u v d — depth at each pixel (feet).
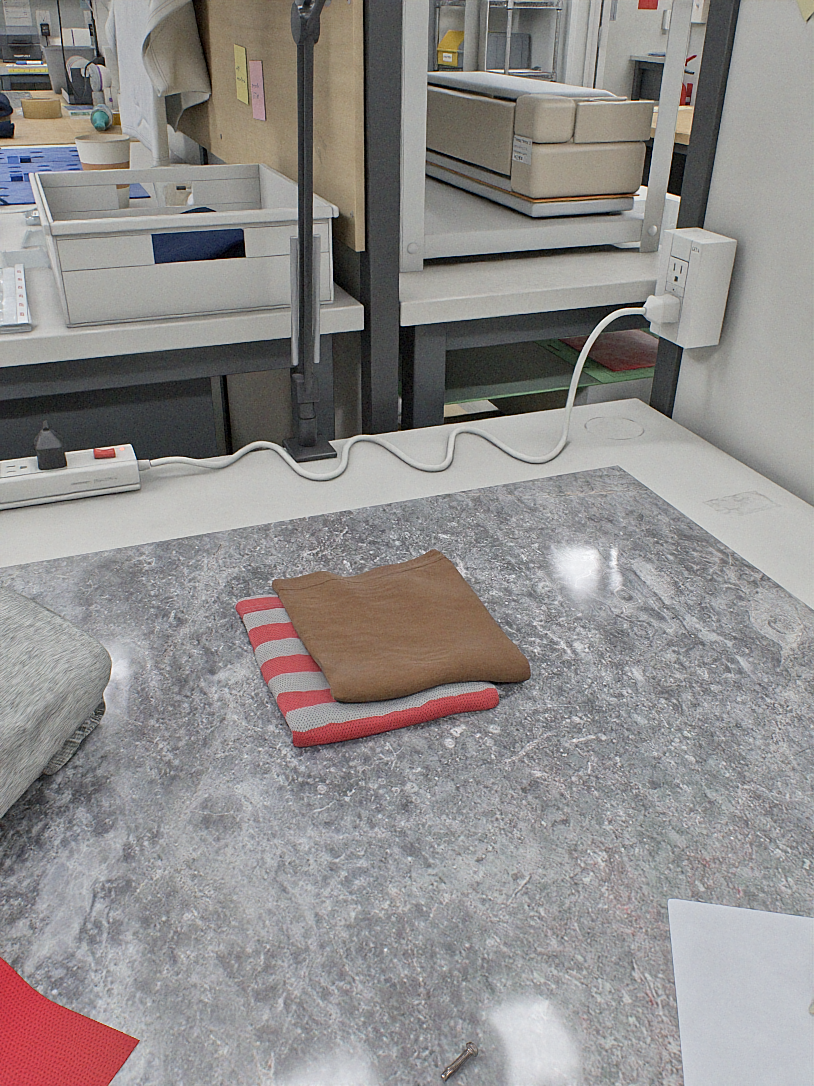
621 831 1.938
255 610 2.544
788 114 3.103
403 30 3.618
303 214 3.099
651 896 1.798
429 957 1.677
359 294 3.832
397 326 3.717
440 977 1.643
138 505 3.166
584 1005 1.600
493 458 3.527
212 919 1.741
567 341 5.099
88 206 4.152
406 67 3.686
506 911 1.764
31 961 1.661
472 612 2.500
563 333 4.155
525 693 2.322
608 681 2.367
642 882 1.826
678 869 1.855
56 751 1.942
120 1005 1.590
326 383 3.837
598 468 3.451
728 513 3.168
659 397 3.980
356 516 3.107
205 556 2.873
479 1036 1.550
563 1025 1.569
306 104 2.833
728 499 3.257
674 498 3.259
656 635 2.542
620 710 2.270
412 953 1.684
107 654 2.024
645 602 2.681
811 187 3.065
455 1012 1.586
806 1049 1.535
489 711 2.261
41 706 1.894
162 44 5.192
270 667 2.326
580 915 1.758
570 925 1.739
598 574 2.810
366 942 1.702
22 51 16.349
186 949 1.685
